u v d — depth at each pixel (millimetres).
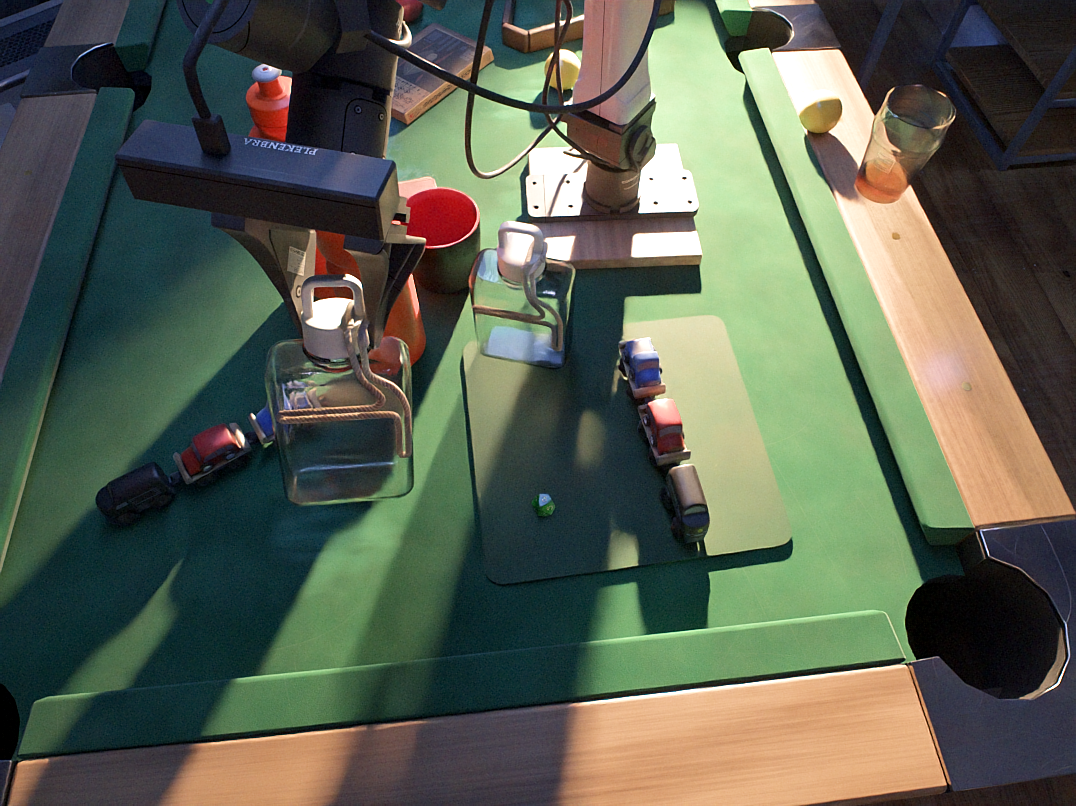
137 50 992
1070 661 577
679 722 554
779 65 974
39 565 651
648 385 714
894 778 535
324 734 547
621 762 539
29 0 1788
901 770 538
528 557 657
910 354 732
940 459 672
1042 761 540
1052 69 1920
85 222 813
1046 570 616
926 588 724
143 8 1027
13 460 660
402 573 652
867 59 1712
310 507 683
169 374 757
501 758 540
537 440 718
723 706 560
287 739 544
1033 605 625
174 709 554
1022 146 2044
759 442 719
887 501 693
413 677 569
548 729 550
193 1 340
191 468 665
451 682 567
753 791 530
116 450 711
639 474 700
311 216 338
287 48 356
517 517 676
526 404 739
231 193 334
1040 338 1778
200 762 535
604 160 781
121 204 883
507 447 713
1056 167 2096
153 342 778
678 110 984
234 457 682
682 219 855
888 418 694
